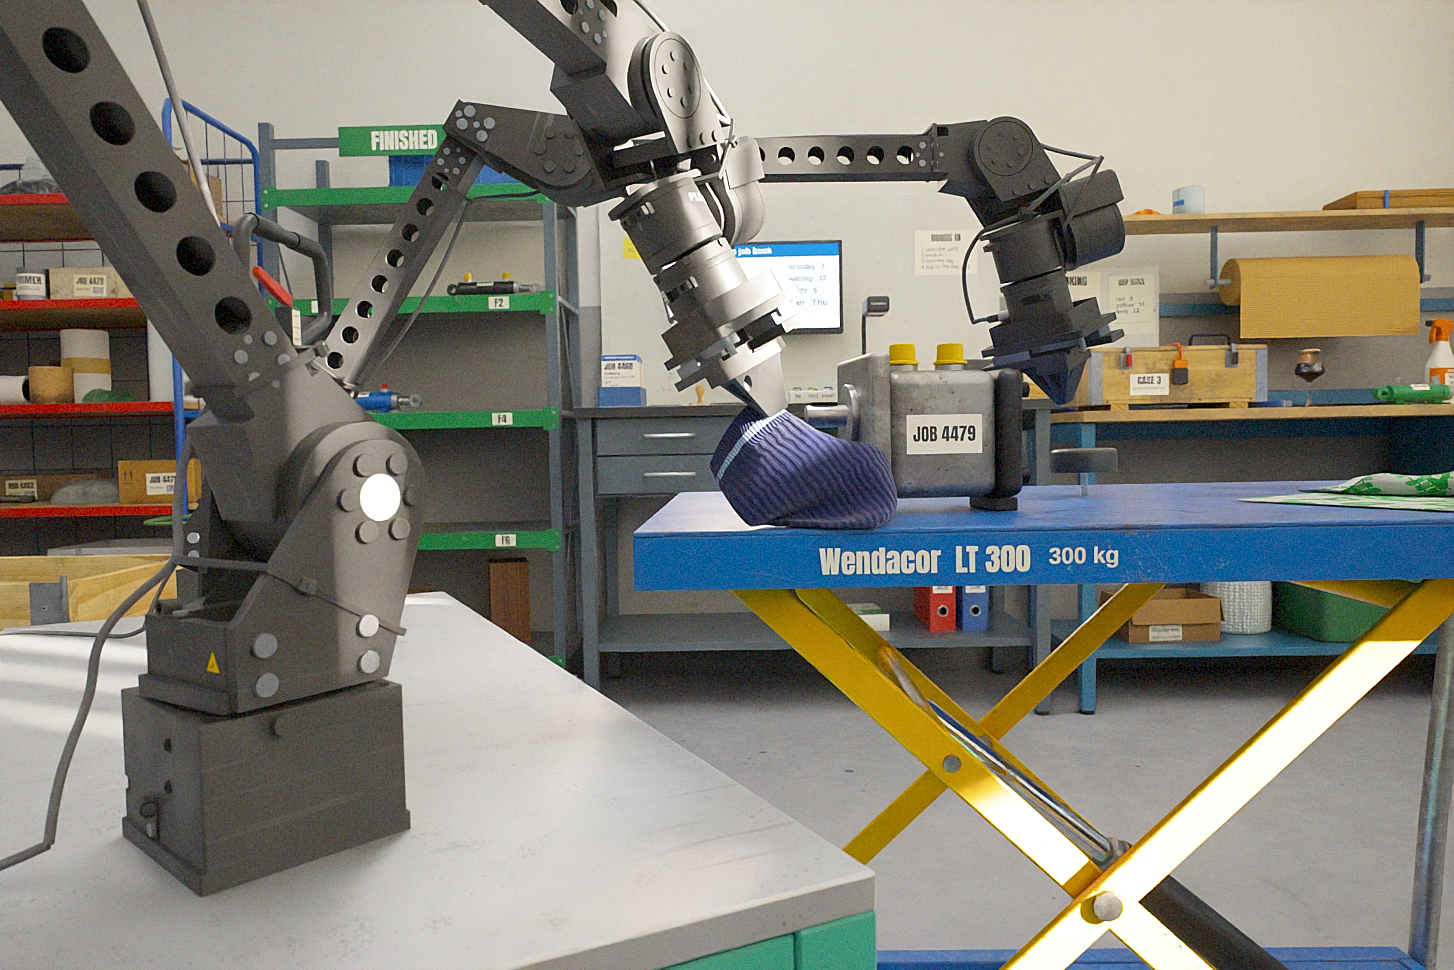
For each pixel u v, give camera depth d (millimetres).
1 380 2933
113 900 384
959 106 3395
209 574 462
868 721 2872
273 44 3436
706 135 657
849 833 2064
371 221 3394
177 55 3445
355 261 3463
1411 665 3418
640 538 670
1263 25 3361
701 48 3405
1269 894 1759
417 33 3423
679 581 671
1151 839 722
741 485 674
